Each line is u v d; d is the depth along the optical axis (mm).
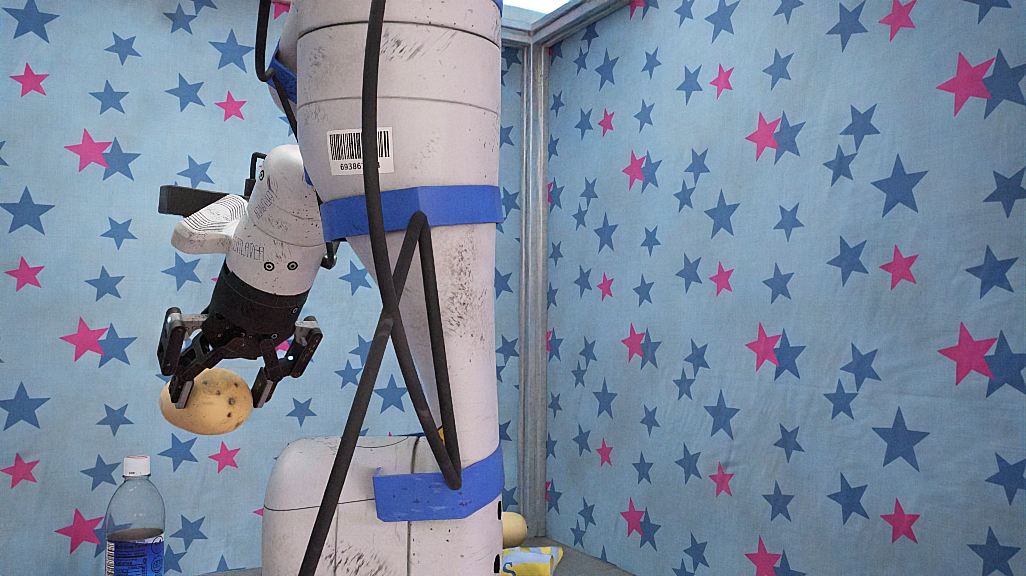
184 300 1328
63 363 1245
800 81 1073
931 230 909
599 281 1457
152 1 1314
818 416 1037
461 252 354
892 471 945
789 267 1083
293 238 663
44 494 1229
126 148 1292
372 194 288
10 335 1213
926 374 911
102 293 1272
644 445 1338
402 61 338
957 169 885
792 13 1088
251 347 753
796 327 1071
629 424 1373
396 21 339
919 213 922
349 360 1457
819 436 1035
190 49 1340
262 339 742
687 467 1247
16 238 1219
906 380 932
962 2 884
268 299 691
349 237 368
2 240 1210
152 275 1306
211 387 769
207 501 1339
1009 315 834
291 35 564
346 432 274
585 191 1501
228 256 692
